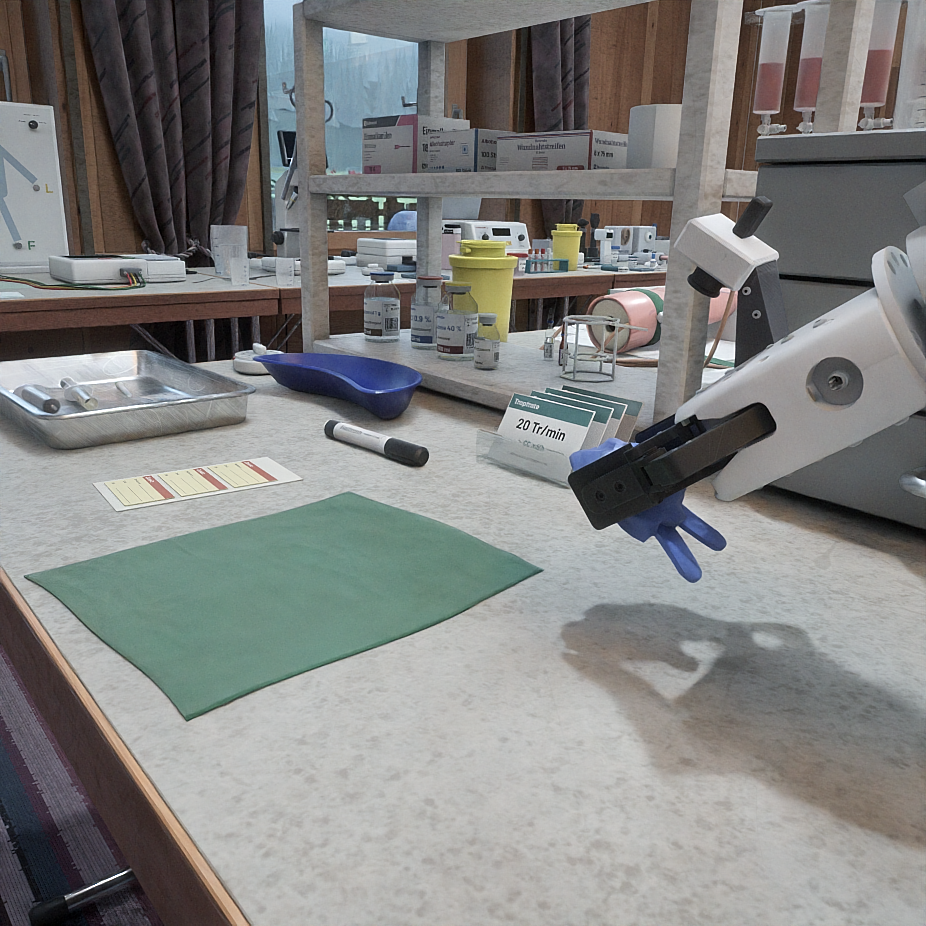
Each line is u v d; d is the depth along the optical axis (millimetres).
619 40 3998
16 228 2431
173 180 2743
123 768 343
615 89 4058
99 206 2743
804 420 340
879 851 302
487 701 387
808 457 345
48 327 1879
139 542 555
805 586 516
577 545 570
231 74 2737
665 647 439
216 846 296
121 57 2509
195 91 2711
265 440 800
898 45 4094
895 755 356
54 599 474
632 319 1285
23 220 2437
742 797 328
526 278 2740
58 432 742
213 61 2759
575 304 3977
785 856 298
